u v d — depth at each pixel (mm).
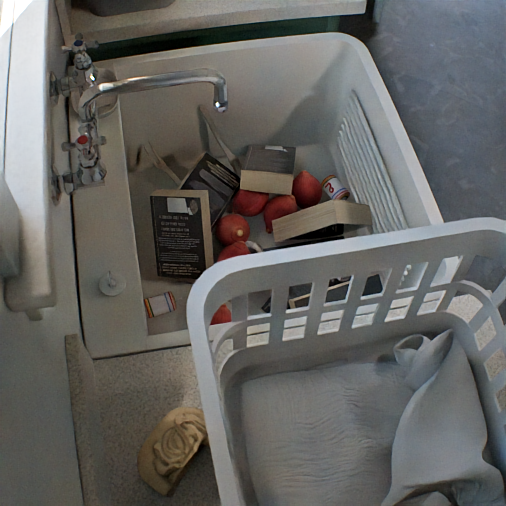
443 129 2332
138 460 812
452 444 780
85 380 809
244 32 1380
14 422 514
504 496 778
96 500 715
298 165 1532
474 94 2432
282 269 709
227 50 1278
